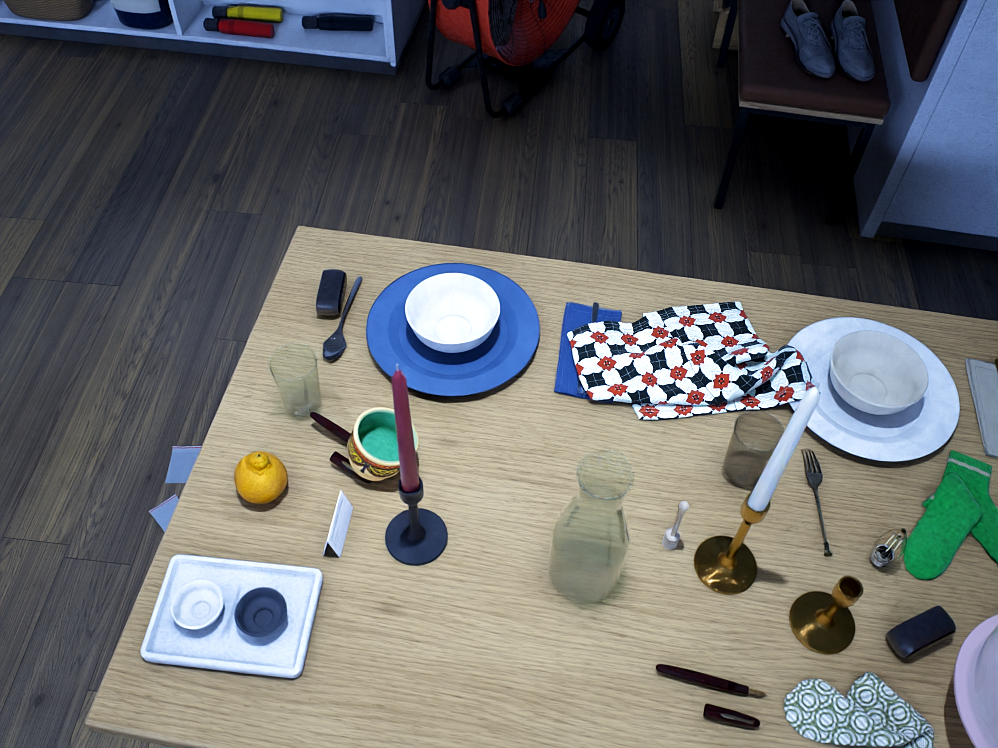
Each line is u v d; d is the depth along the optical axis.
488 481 1.246
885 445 1.277
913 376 1.325
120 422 2.197
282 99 3.004
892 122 2.499
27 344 2.340
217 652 1.079
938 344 1.417
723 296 1.469
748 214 2.708
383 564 1.166
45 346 2.337
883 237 2.662
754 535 1.204
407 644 1.102
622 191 2.757
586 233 2.640
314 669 1.080
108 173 2.759
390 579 1.154
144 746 1.734
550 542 1.191
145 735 1.028
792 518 1.221
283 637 1.093
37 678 1.808
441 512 1.215
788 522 1.217
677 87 3.096
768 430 1.309
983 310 2.492
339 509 1.174
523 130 2.928
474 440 1.287
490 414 1.315
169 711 1.044
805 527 1.213
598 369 1.343
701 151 2.885
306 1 3.121
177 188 2.722
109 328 2.379
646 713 1.057
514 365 1.348
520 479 1.249
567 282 1.479
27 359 2.309
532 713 1.054
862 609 1.142
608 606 1.138
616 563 1.175
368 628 1.113
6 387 2.253
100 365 2.303
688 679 1.071
